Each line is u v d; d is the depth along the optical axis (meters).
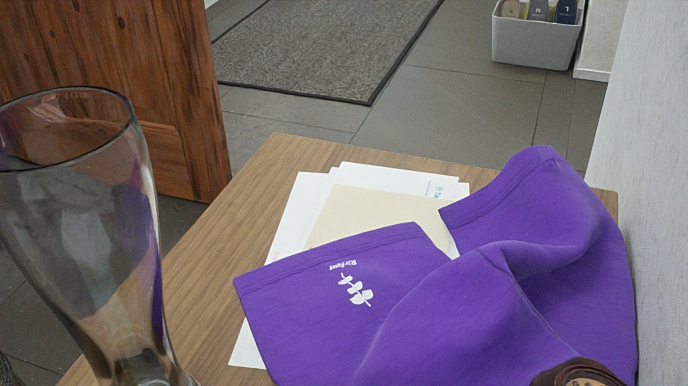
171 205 1.873
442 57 2.680
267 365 0.403
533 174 0.484
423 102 2.354
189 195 1.858
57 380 1.359
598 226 0.471
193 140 1.717
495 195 0.507
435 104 2.339
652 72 0.578
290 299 0.445
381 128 2.205
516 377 0.378
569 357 0.379
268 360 0.404
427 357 0.375
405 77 2.532
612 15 2.309
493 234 0.491
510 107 2.307
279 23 3.046
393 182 0.569
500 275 0.393
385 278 0.455
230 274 0.478
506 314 0.381
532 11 2.490
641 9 0.749
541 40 2.484
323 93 2.425
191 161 1.769
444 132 2.172
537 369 0.378
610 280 0.454
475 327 0.383
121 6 1.542
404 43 2.801
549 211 0.468
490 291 0.393
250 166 0.600
